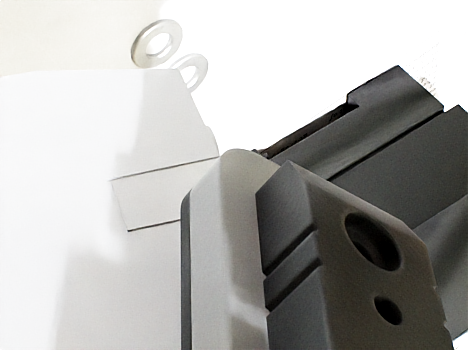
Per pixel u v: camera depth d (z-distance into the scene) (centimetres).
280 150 32.2
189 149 11.9
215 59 26.7
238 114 29.2
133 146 12.0
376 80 32.3
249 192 9.6
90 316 10.0
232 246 8.8
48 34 22.3
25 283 10.3
